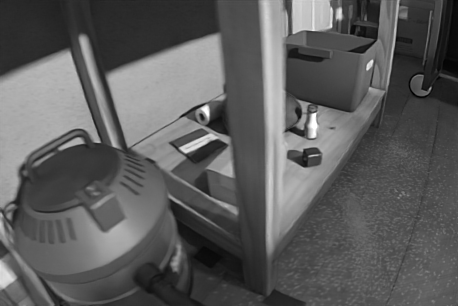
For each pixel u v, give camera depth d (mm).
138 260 419
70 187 383
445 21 1136
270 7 291
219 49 1119
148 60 876
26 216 373
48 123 680
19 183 652
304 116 963
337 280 645
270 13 295
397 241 711
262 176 419
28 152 654
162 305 507
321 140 834
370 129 1203
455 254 633
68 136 427
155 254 454
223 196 644
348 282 635
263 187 430
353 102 930
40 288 491
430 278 595
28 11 541
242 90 360
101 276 373
